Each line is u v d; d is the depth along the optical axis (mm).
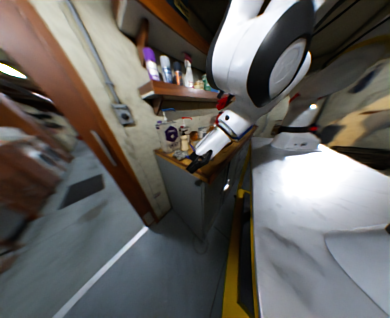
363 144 1860
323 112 1959
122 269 786
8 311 738
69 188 1739
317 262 170
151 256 830
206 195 542
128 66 520
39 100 3709
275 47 115
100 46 438
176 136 720
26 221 1211
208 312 610
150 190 862
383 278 142
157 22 437
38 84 383
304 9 106
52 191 1657
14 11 346
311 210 243
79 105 456
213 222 937
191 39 557
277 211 243
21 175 1405
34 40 367
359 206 252
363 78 1623
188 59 675
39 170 1626
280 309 137
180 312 616
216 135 228
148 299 662
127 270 778
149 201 889
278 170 389
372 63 368
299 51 124
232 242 715
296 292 147
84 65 418
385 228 146
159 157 754
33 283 813
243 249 612
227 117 211
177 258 805
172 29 469
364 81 1623
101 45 440
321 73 401
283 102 2238
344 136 1931
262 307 137
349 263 162
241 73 143
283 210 244
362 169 372
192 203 663
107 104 495
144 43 475
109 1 437
